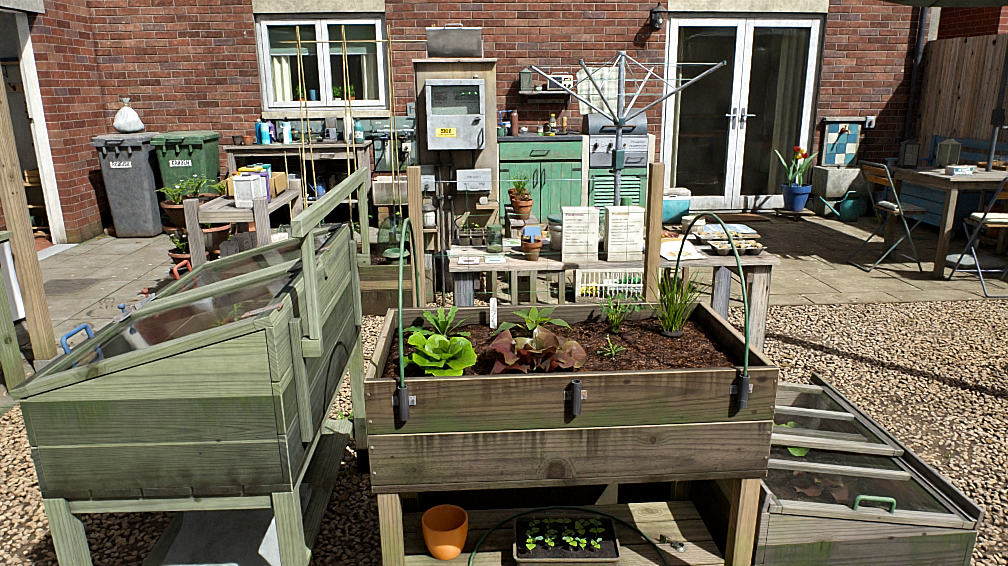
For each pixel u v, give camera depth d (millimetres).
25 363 3485
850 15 6950
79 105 6345
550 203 6715
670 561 1721
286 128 6515
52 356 3315
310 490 1999
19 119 6766
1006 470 2431
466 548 1780
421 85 4035
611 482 1457
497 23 6784
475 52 4069
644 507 1948
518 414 1399
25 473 2484
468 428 1401
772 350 3589
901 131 7324
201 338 1300
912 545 1671
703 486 2024
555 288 4741
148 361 1307
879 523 1647
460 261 2454
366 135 6999
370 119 6956
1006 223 4464
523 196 4242
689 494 1980
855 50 7054
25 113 6754
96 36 6595
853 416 2154
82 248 6114
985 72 6279
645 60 6966
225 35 6665
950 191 4715
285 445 1372
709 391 1409
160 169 6327
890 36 7036
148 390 1322
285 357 1378
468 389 1377
